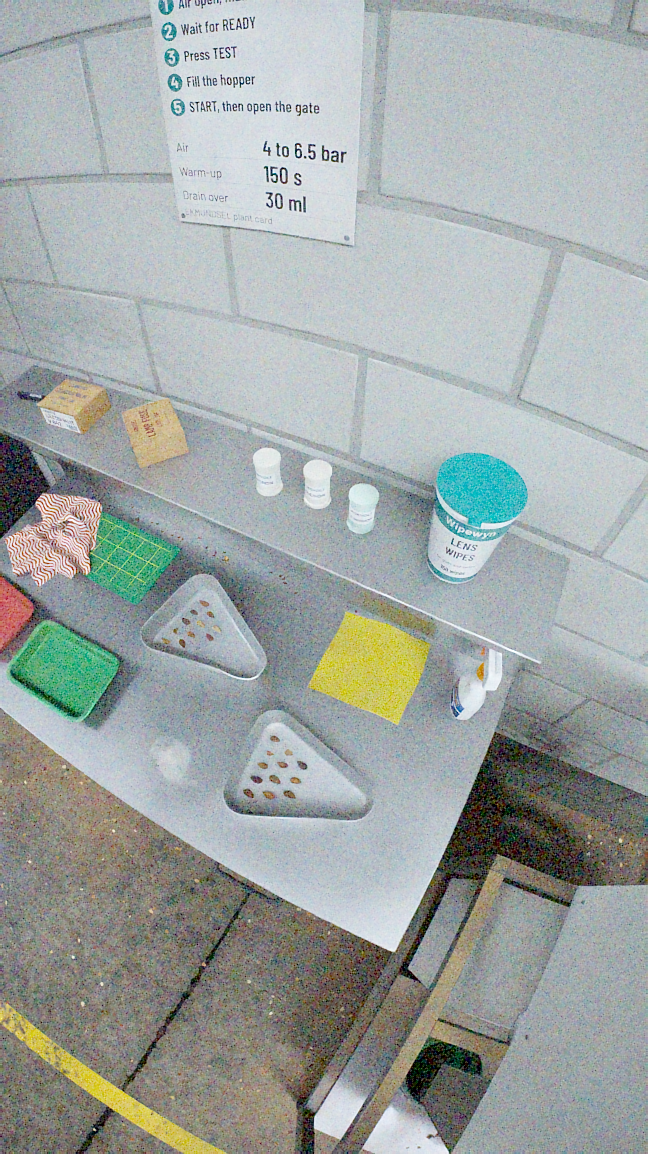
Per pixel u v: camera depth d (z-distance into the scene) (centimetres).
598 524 66.2
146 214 60.7
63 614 111.0
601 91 28.4
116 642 107.3
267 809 88.0
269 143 45.7
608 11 22.9
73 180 60.1
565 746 123.8
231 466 84.2
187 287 68.8
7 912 138.7
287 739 95.7
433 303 54.0
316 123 41.9
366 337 62.3
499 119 34.6
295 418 81.0
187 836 84.9
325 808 88.1
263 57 37.5
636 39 23.6
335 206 49.2
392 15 30.2
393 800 88.8
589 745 116.9
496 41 28.9
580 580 76.3
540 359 52.6
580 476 62.0
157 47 39.4
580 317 46.3
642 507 59.8
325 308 61.6
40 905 141.5
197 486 81.8
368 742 95.3
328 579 108.8
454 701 95.5
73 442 88.8
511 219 42.0
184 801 88.6
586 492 63.4
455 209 43.9
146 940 137.7
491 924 95.4
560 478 64.0
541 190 38.2
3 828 155.9
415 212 46.3
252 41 36.3
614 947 68.1
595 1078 48.7
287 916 144.0
